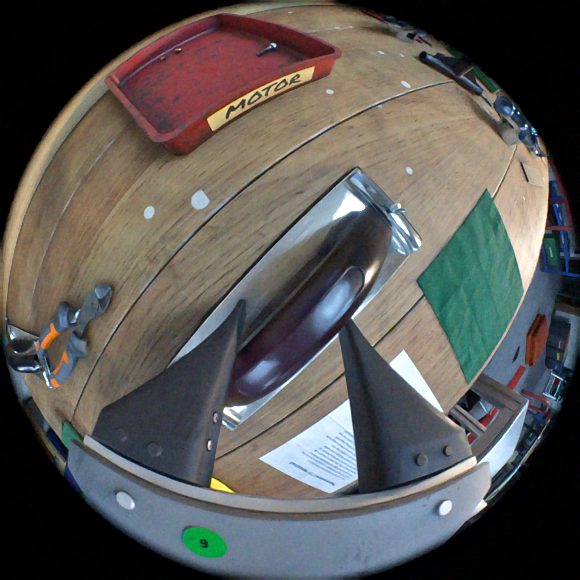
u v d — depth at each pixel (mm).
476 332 186
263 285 156
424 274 172
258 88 115
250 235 158
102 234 146
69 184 131
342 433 186
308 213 152
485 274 179
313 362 174
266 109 145
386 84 146
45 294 143
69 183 131
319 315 98
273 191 156
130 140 136
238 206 155
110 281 152
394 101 149
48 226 133
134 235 150
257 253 160
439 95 149
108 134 129
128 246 151
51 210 130
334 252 108
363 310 172
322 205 152
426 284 173
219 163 149
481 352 191
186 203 151
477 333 186
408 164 160
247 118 145
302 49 120
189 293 160
